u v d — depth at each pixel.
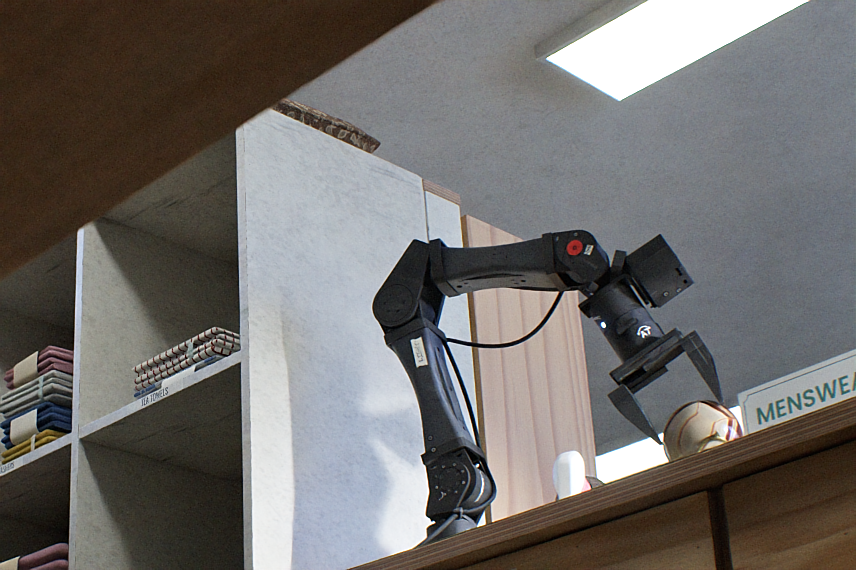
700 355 1.867
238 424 2.360
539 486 2.440
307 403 2.175
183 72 0.445
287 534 2.067
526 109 3.712
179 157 0.487
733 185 4.021
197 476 2.543
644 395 5.325
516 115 3.736
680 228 4.238
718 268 4.454
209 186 2.517
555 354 2.588
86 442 2.426
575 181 4.016
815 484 1.413
